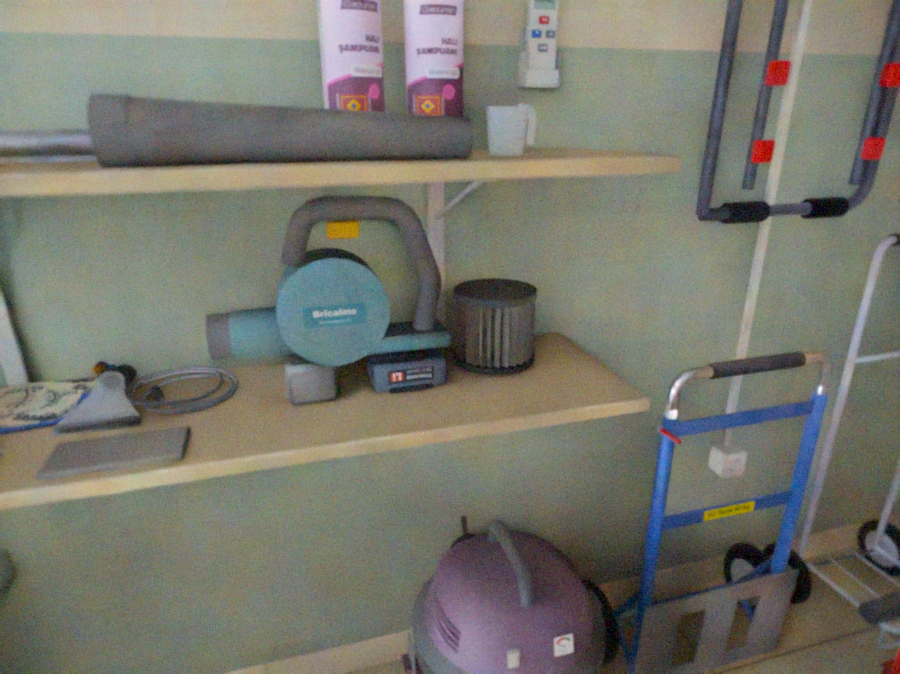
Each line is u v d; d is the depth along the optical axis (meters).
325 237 0.969
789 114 1.120
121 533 1.047
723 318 1.261
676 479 1.388
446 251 1.036
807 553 1.623
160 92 0.836
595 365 0.962
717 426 1.081
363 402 0.842
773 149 1.047
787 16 1.063
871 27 1.119
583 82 1.000
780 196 1.194
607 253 1.127
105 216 0.870
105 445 0.717
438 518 1.232
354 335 0.810
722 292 1.236
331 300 0.784
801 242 1.249
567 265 1.112
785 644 1.363
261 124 0.611
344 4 0.734
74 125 0.821
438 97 0.812
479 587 0.899
